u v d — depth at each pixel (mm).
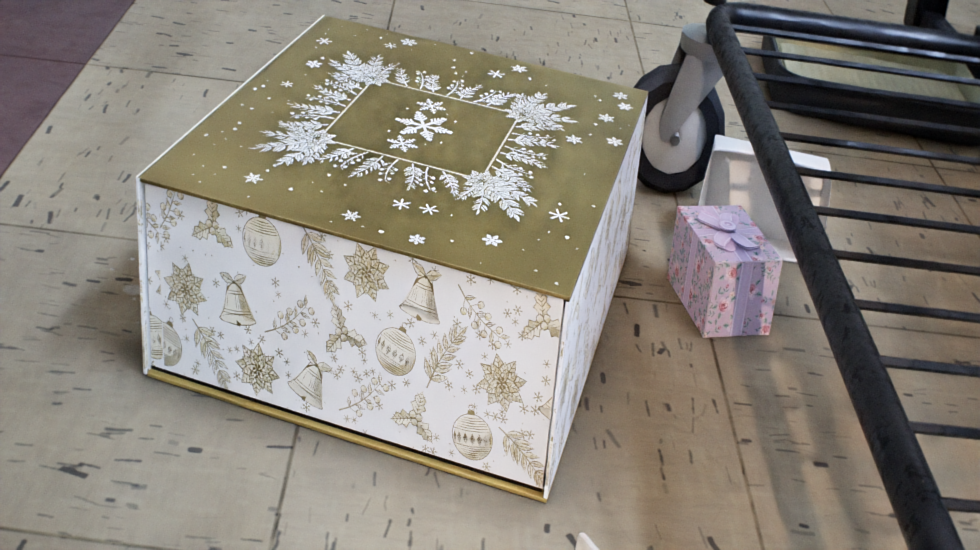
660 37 1457
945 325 969
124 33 1280
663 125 1069
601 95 934
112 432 745
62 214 955
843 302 638
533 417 724
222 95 1176
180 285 767
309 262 733
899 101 1278
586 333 800
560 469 766
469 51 979
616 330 908
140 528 679
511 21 1443
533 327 703
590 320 811
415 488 736
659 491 759
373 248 716
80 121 1095
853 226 1097
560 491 749
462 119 867
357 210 739
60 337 820
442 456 754
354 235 713
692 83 1054
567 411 766
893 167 1218
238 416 773
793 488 775
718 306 904
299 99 864
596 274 800
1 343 806
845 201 1139
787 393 864
